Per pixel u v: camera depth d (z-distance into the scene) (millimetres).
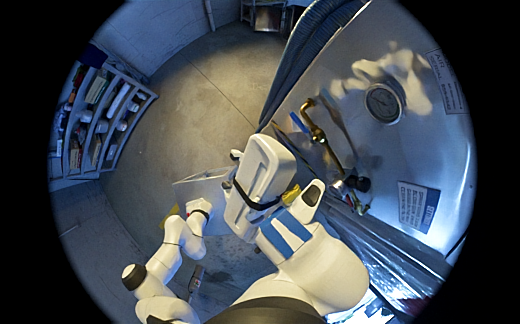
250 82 1511
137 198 1453
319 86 220
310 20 107
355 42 75
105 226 886
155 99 1323
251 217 185
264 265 1894
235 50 1395
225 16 1028
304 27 130
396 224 221
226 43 1347
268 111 678
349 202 339
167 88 1334
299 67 250
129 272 98
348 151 300
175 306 76
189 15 614
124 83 666
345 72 139
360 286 63
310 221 130
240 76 1480
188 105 1438
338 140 309
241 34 1343
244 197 172
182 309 79
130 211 1440
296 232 121
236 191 204
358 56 93
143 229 1518
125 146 1310
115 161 1198
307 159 643
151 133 1393
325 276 84
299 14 749
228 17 1086
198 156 1549
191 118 1471
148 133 1382
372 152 213
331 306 65
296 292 79
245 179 185
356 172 318
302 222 129
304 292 87
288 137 642
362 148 239
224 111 1523
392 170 176
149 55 817
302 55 208
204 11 687
